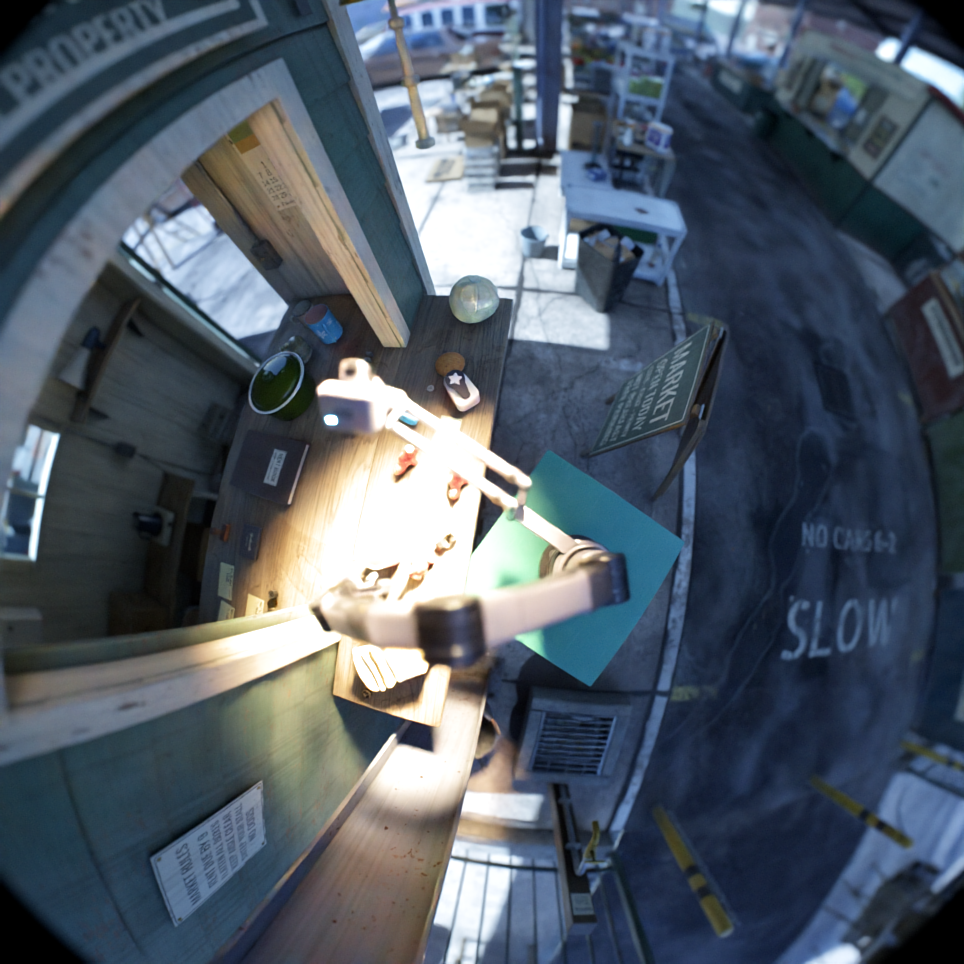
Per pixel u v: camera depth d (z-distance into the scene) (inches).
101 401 41.92
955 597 34.82
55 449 31.56
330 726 30.20
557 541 29.25
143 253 145.70
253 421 40.26
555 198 95.53
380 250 28.90
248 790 14.76
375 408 16.32
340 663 31.32
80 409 34.65
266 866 13.35
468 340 39.51
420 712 29.32
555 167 102.19
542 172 101.41
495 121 85.34
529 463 72.09
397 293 35.08
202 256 117.77
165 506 59.64
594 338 78.48
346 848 14.47
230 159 19.58
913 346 58.57
